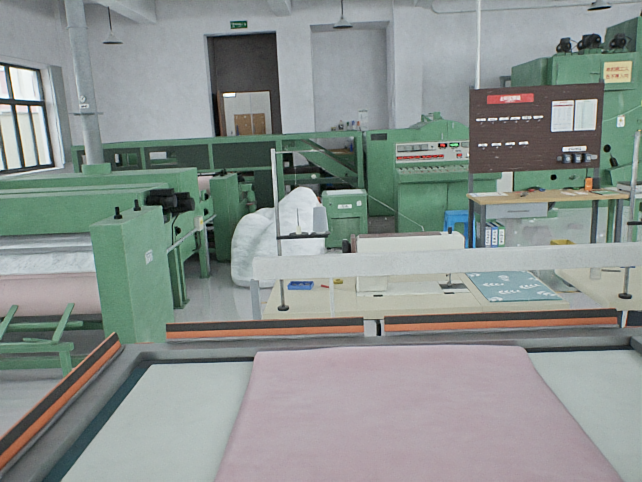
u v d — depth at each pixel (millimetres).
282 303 2177
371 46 11721
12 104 9102
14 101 9150
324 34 11699
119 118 11294
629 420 1175
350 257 2011
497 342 1546
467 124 11090
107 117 11298
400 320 1614
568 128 4797
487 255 1992
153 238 3608
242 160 8118
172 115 11245
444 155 6553
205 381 1455
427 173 6116
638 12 10526
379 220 7978
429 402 1256
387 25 11277
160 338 3665
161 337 3686
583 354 1505
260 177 8161
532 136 4822
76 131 10758
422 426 1159
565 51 7914
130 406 1342
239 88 12245
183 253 5040
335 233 6485
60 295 3318
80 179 4873
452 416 1192
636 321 2252
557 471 991
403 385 1343
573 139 4816
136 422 1266
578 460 1021
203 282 5407
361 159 8053
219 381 1451
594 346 1610
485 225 4551
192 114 11228
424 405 1244
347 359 1469
